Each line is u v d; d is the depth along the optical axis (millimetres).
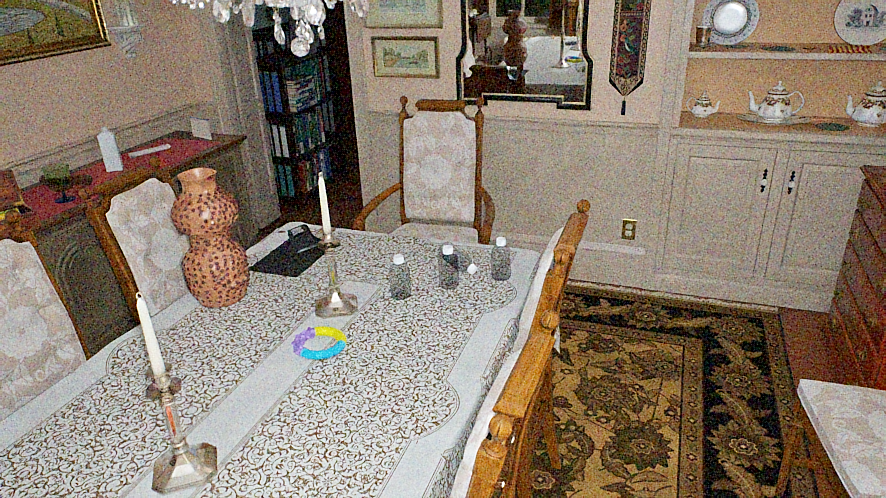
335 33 6298
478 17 3199
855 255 2736
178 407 1527
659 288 3466
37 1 2944
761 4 3069
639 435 2466
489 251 2226
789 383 2719
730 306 3288
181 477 1298
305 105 4614
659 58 3017
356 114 3660
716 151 3095
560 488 2243
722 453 2369
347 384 1583
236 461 1359
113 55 3376
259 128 4261
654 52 3014
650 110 3127
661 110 3082
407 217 3201
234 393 1567
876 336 2349
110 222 2173
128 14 3319
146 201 2300
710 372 2803
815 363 2851
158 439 1430
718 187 3162
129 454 1391
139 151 3344
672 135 3119
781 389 2685
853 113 3005
